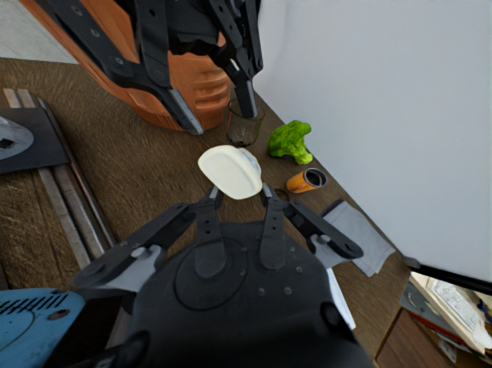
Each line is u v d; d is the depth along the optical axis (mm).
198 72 198
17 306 65
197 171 290
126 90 206
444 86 190
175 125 301
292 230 304
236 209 282
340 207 370
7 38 435
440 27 169
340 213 360
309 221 76
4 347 51
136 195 233
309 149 452
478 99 175
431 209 278
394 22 193
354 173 370
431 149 232
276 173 362
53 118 238
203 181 285
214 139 343
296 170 393
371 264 321
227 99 302
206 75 209
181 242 225
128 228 211
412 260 360
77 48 158
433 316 621
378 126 272
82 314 70
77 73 297
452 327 555
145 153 270
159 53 66
